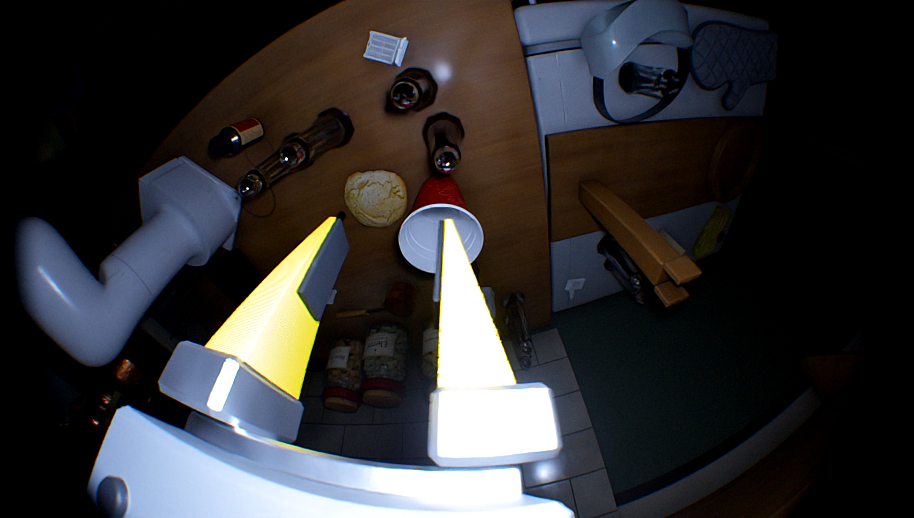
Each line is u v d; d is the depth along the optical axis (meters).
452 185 0.274
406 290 0.390
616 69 0.245
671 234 0.427
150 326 0.391
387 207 0.307
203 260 0.265
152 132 0.811
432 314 0.470
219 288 0.403
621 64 0.241
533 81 0.262
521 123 0.267
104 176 0.845
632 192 0.347
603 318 0.497
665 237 0.402
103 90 0.503
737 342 0.315
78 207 0.657
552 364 0.455
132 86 0.614
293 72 0.209
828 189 0.370
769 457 0.134
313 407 0.512
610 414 0.347
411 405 0.472
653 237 0.214
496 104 0.253
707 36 0.177
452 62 0.223
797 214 0.407
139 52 0.527
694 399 0.293
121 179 0.905
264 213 0.313
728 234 0.503
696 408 0.280
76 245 0.636
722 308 0.381
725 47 0.178
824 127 0.316
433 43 0.210
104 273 0.120
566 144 0.299
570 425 0.354
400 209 0.315
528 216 0.347
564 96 0.272
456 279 0.058
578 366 0.439
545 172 0.341
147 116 0.748
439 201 0.223
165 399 0.176
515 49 0.216
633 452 0.281
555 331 0.509
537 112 0.288
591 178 0.331
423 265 0.253
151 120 0.770
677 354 0.368
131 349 0.326
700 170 0.320
